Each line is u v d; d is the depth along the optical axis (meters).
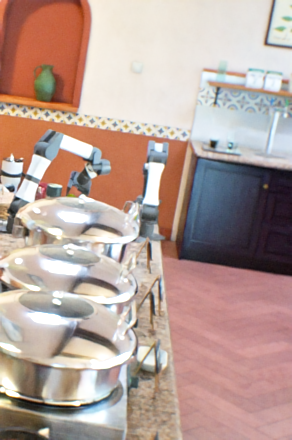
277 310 6.315
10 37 7.935
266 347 5.541
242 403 4.662
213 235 7.204
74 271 2.479
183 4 7.447
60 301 2.148
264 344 5.590
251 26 7.409
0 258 2.642
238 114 7.580
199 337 5.562
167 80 7.611
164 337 2.797
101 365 1.996
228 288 6.694
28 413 2.016
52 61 7.931
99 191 7.922
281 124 7.548
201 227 7.203
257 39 7.427
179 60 7.558
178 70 7.578
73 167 7.905
